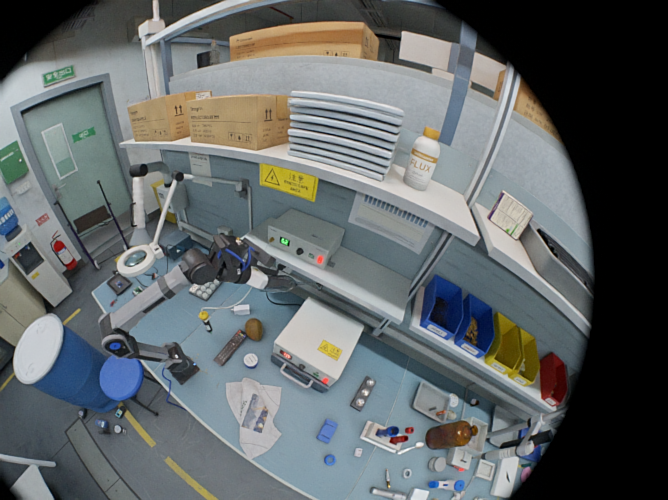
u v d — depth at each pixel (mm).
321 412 659
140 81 1609
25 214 1349
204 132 482
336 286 596
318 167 363
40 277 1534
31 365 697
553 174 181
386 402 661
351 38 377
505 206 246
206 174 892
